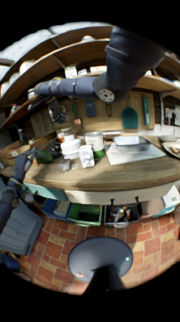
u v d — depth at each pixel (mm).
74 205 797
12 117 429
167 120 421
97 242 399
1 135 648
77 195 319
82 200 338
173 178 172
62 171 315
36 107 525
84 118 577
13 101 527
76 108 542
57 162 390
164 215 510
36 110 593
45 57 149
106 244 369
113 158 316
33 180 305
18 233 339
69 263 217
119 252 273
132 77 75
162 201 480
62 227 733
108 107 500
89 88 152
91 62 308
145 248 284
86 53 196
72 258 268
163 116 410
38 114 599
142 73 59
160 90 271
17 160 227
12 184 176
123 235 537
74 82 158
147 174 210
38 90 209
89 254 303
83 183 242
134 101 428
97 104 502
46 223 771
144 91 365
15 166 218
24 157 236
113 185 226
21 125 701
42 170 347
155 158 265
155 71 193
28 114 620
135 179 209
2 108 469
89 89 155
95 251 325
